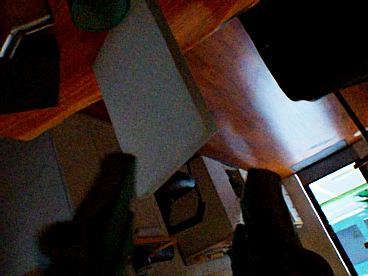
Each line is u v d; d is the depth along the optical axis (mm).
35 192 1919
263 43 991
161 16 660
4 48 586
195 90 601
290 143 4807
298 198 6418
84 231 116
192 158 3713
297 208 6395
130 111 720
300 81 935
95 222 126
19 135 976
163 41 618
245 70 2733
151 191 727
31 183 1944
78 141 2106
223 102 3059
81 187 1922
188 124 582
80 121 2214
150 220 2309
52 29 708
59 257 107
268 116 3700
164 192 2754
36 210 1892
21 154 2021
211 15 841
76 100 934
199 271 3697
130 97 717
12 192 1999
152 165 672
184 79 621
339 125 4914
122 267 158
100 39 778
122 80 736
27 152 2001
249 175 152
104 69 794
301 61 927
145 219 2268
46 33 711
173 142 617
